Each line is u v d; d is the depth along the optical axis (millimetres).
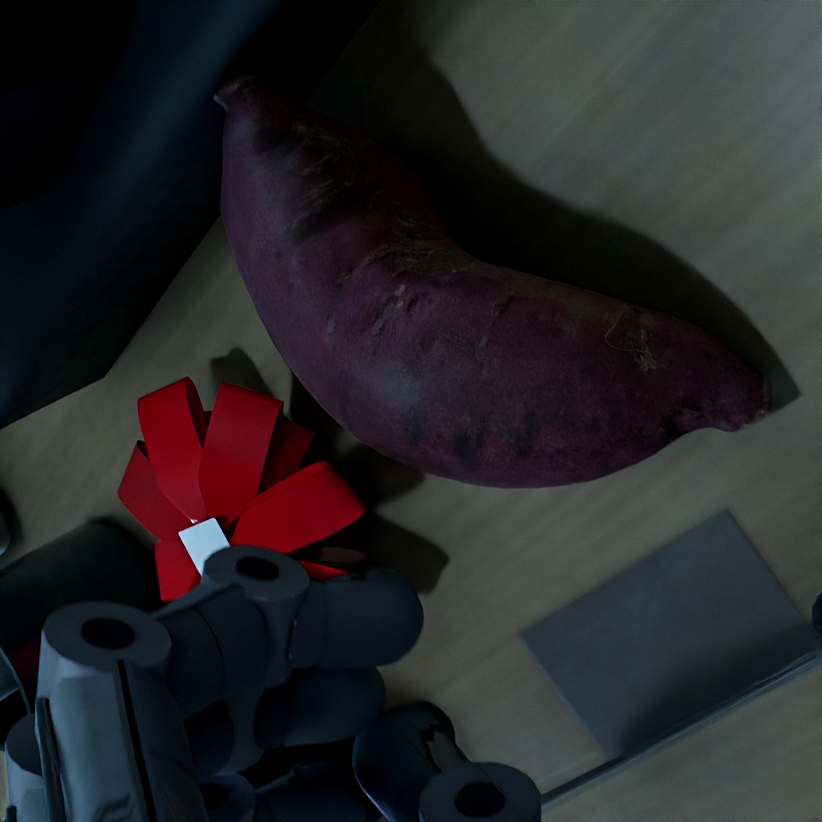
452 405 394
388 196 424
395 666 558
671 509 452
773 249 397
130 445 606
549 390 390
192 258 540
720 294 413
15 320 502
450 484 504
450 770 221
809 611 434
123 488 558
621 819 516
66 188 459
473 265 416
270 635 202
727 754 475
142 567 619
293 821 221
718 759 478
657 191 413
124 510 626
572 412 391
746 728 466
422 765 223
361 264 409
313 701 219
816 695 444
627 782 507
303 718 219
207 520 517
